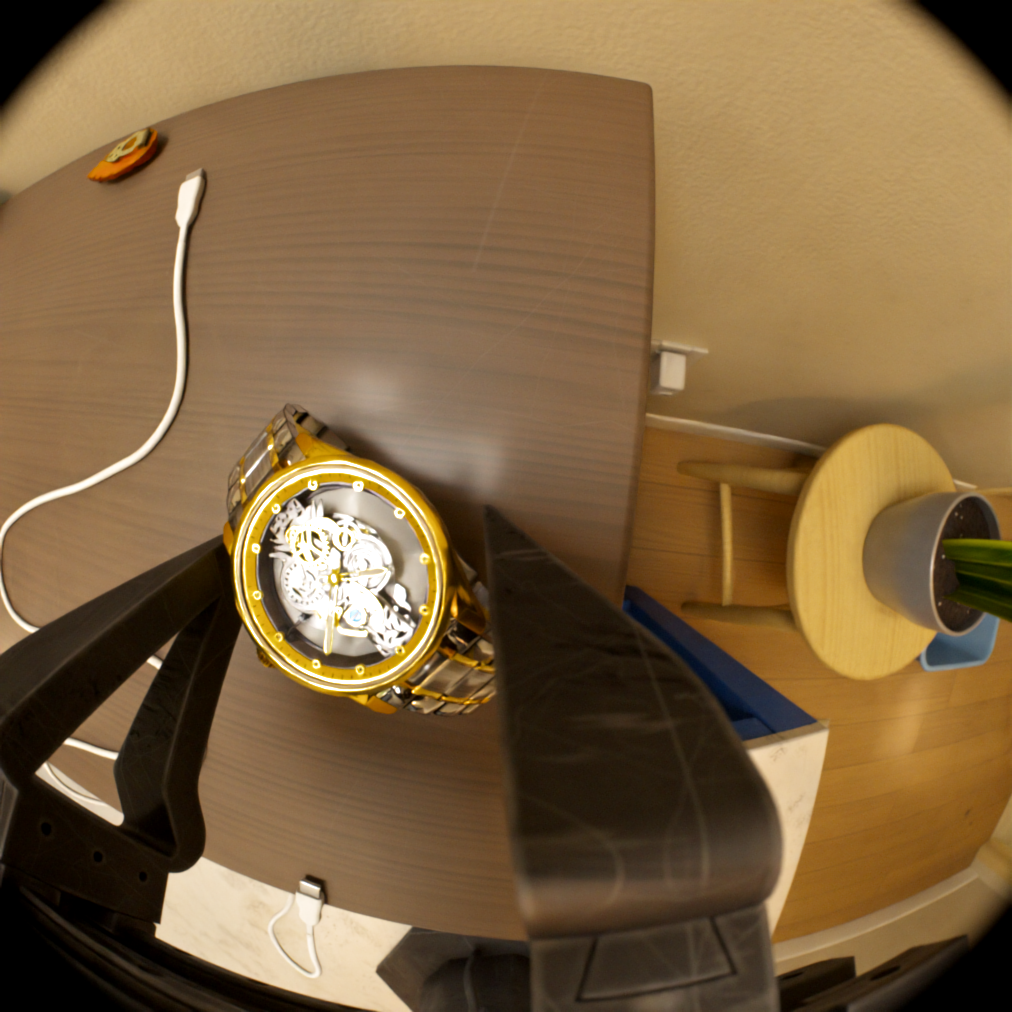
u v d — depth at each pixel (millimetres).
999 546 260
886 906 892
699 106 155
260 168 140
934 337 287
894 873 895
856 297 281
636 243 136
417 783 137
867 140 133
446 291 138
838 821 908
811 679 917
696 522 927
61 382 143
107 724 141
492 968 240
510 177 138
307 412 121
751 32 101
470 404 137
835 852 907
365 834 138
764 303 341
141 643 63
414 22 122
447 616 81
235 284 140
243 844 139
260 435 101
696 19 103
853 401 523
